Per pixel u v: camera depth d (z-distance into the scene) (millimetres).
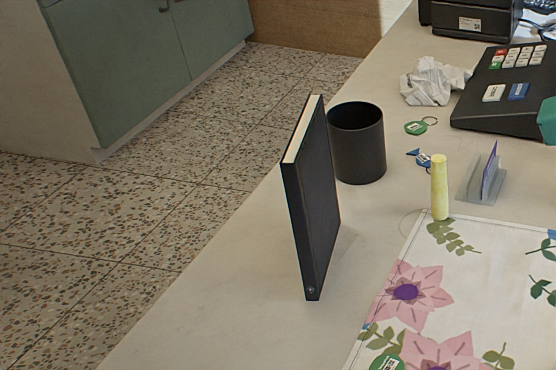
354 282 875
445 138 1141
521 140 1141
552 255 921
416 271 892
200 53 2898
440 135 1147
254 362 779
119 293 2063
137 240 2239
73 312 2009
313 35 3247
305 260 807
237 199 2408
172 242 2234
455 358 784
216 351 791
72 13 2271
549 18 1528
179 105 2879
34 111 2450
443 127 1167
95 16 2357
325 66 3185
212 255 911
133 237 2250
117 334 1947
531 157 1103
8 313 2009
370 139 992
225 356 785
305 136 765
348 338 805
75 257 2178
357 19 3141
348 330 815
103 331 1955
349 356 784
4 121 2510
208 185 2470
